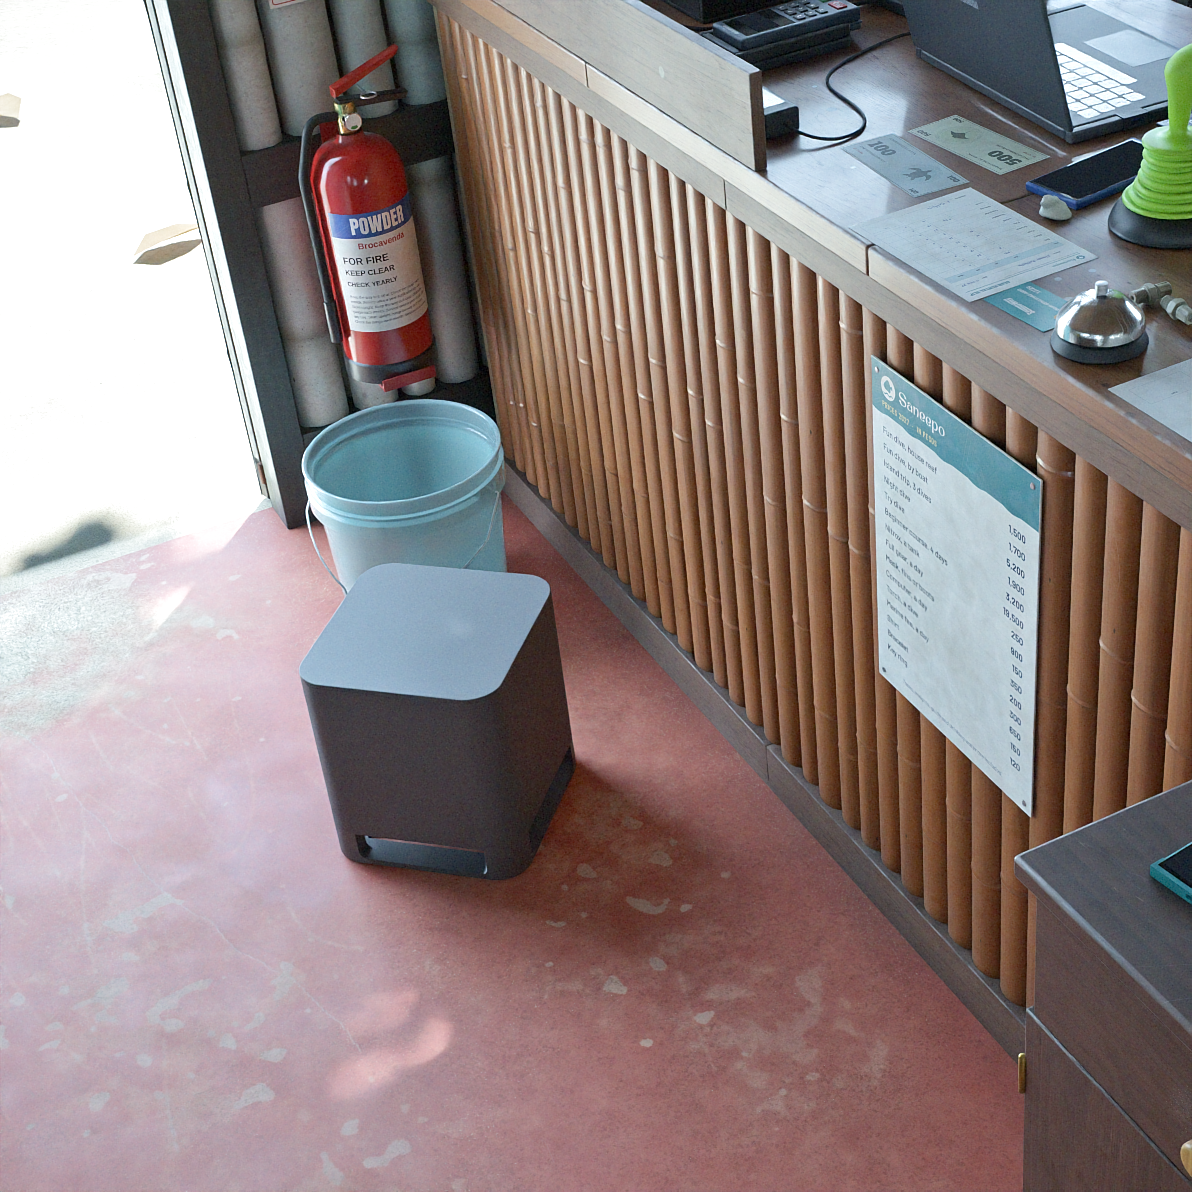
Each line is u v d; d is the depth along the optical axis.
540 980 2.551
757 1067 2.397
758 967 2.529
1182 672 1.789
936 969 2.482
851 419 2.223
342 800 2.704
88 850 2.853
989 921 2.324
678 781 2.838
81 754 3.037
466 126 3.092
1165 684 1.836
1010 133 2.199
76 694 3.165
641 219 2.577
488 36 2.845
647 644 3.084
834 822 2.628
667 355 2.644
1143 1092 1.387
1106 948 1.343
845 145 2.221
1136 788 1.926
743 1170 2.276
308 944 2.649
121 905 2.751
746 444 2.508
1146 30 2.402
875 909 2.591
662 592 2.970
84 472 3.741
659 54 2.314
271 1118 2.413
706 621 2.861
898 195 2.101
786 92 2.366
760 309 2.341
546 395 3.181
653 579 3.000
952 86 2.326
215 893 2.750
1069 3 2.503
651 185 2.509
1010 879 2.235
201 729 3.056
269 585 3.361
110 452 3.793
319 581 3.355
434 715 2.563
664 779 2.845
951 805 2.309
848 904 2.603
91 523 3.588
